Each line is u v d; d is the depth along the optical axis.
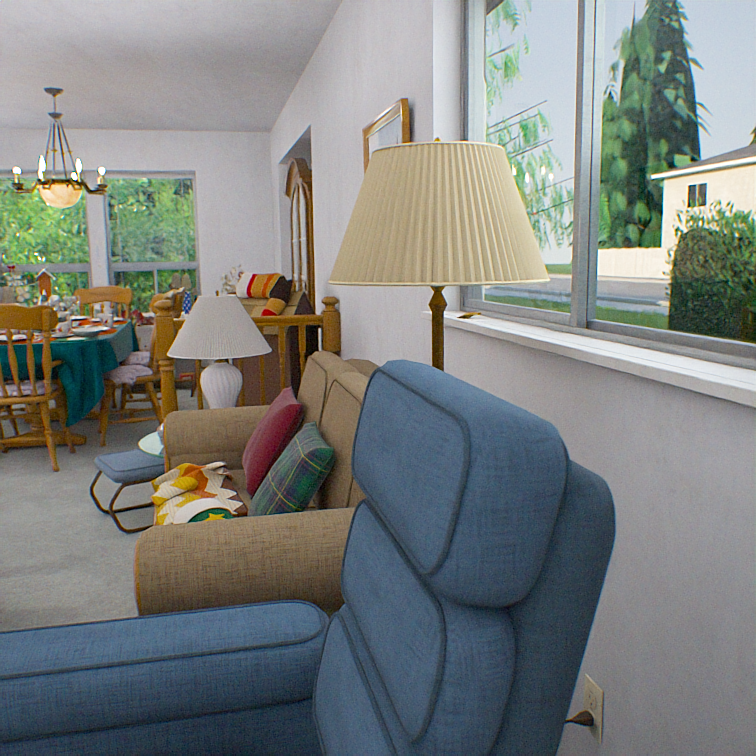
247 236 7.346
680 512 1.169
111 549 3.268
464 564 0.724
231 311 3.507
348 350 3.826
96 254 7.245
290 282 4.174
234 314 3.508
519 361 1.746
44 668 1.163
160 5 3.554
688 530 1.151
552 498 0.733
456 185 1.323
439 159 1.329
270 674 1.219
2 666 1.162
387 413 0.967
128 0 3.475
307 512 1.766
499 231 1.329
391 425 0.938
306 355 4.346
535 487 0.723
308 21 3.840
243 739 1.247
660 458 1.215
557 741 0.786
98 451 4.954
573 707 1.560
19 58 4.427
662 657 1.235
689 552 1.151
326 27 3.946
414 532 0.798
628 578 1.327
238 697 1.214
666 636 1.221
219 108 6.040
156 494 2.503
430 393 0.883
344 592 1.147
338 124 3.785
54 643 1.231
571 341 1.512
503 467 0.714
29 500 3.950
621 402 1.322
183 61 4.579
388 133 2.710
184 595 1.594
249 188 7.279
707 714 1.124
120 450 4.974
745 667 1.037
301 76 4.983
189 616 1.321
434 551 0.754
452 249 1.301
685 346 1.328
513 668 0.762
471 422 0.747
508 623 0.769
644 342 1.393
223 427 2.914
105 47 4.240
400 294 2.765
